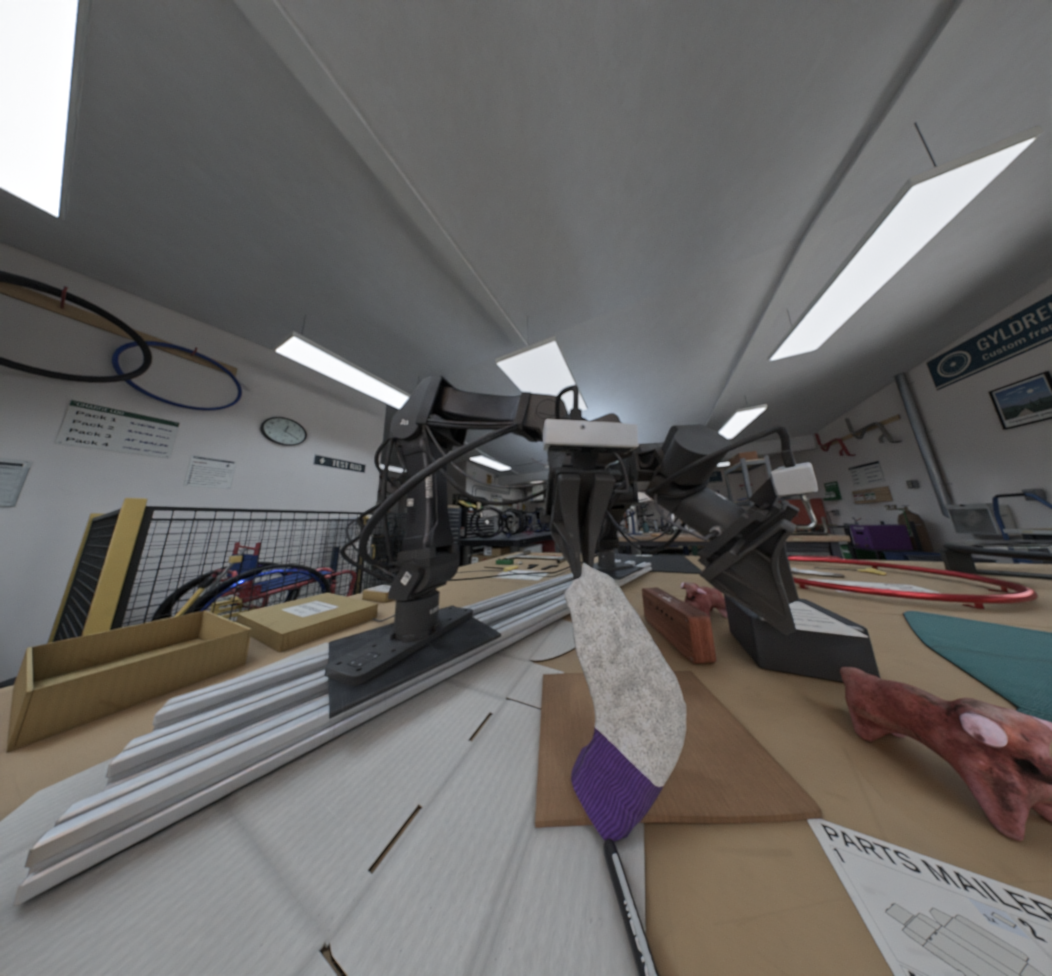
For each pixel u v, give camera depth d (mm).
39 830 157
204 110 918
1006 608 457
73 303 1426
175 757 192
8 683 1135
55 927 118
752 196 1329
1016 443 2025
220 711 219
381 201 1227
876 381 2910
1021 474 2017
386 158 1057
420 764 193
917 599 488
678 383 2982
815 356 2542
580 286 1810
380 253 1472
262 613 491
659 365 2691
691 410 3566
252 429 2054
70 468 1374
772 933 111
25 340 1302
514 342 2334
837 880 126
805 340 1876
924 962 102
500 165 1130
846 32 860
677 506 281
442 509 371
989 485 2205
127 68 823
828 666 277
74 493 1377
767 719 227
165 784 157
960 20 837
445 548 376
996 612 441
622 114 1007
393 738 217
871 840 140
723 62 902
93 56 798
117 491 1492
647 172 1195
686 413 3647
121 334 1546
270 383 2187
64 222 1213
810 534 1753
